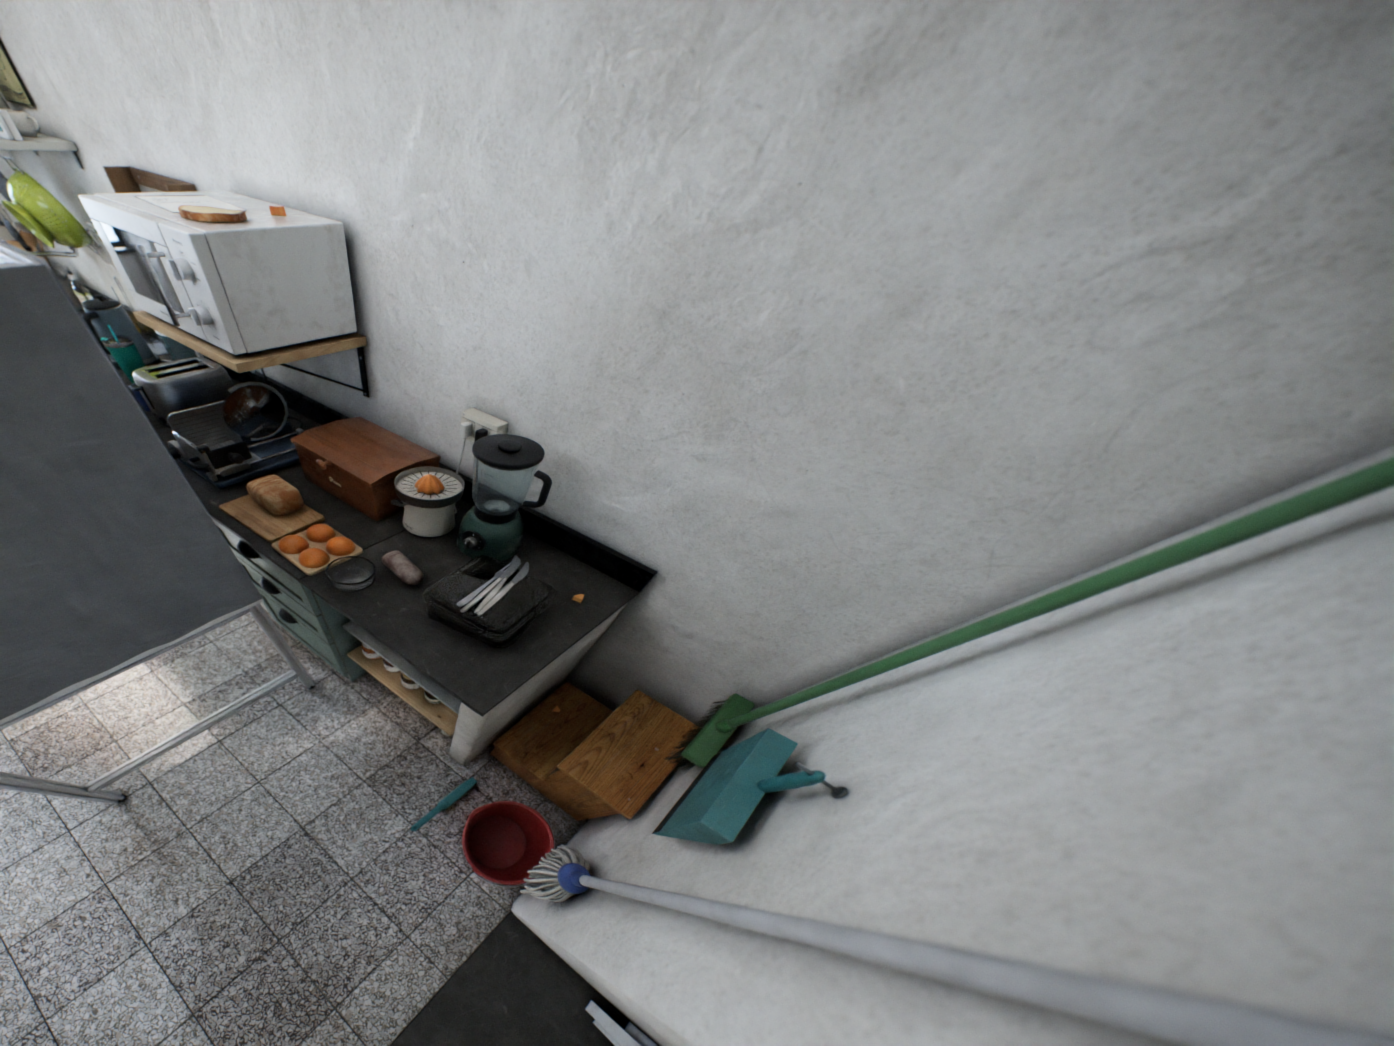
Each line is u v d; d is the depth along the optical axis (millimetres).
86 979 1203
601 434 935
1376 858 220
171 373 1419
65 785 1261
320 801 1541
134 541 818
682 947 570
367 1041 1162
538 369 923
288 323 1030
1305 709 292
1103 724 391
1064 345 491
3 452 597
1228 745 307
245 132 978
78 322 551
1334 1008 195
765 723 1039
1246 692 327
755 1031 394
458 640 1014
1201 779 302
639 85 560
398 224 900
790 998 396
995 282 492
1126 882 286
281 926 1307
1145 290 439
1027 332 501
